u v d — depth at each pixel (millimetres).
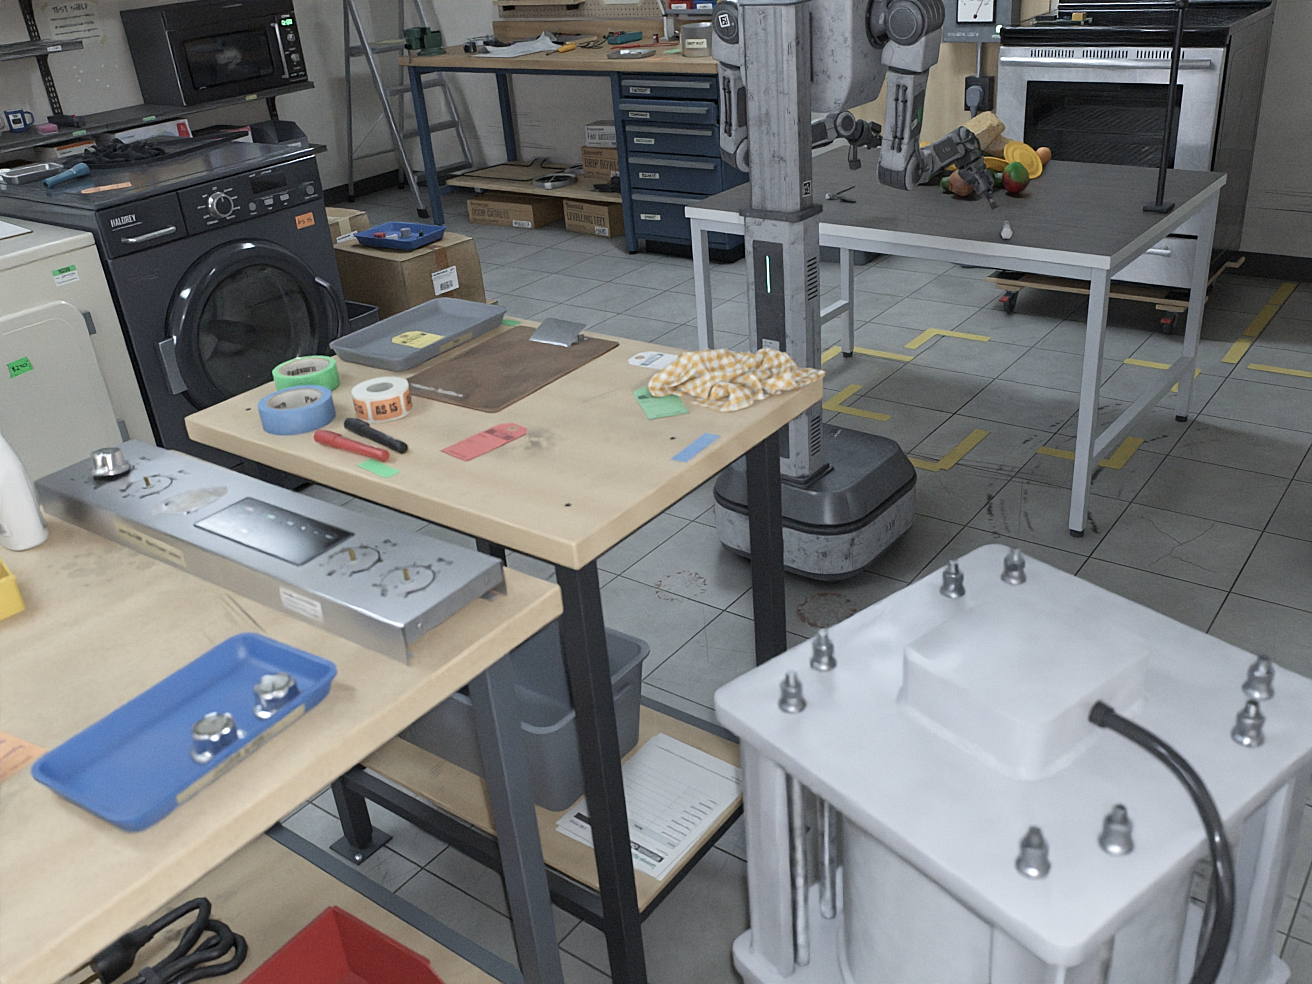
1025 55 4090
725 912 2013
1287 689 1118
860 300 4830
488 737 1425
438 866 2160
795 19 2382
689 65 5024
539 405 1746
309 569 1338
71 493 1570
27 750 1159
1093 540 3008
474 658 1268
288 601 1333
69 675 1272
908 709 1128
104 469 1598
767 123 2499
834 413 3839
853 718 1129
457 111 7003
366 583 1301
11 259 2789
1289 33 4310
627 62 5210
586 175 6234
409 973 1592
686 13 5555
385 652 1255
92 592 1429
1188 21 3869
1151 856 945
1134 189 3178
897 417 3773
